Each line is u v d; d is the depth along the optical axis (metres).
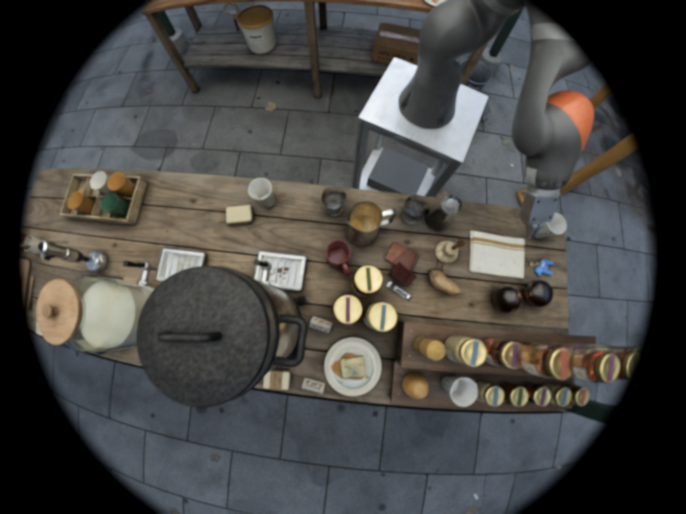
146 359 0.418
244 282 0.449
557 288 0.969
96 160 1.993
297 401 1.629
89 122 2.081
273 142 2.002
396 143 1.997
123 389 1.632
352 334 0.924
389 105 1.104
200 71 2.163
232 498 1.495
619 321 1.708
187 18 2.330
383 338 0.921
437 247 0.979
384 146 1.991
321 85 2.112
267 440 1.578
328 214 1.015
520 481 1.497
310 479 1.528
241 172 1.951
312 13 1.403
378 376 0.880
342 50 1.849
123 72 2.195
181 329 0.418
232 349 0.414
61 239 1.000
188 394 0.406
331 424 1.600
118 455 1.531
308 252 0.985
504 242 0.983
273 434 1.586
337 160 1.970
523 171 1.951
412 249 0.986
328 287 0.958
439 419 1.601
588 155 1.991
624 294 1.749
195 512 1.464
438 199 1.026
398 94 1.117
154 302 0.437
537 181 0.576
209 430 1.587
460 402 0.742
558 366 0.530
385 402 0.877
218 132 2.026
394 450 1.564
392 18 2.287
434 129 1.080
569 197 1.909
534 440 1.556
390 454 1.559
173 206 1.025
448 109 1.014
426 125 1.065
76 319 0.478
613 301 1.740
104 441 1.547
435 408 0.882
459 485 1.509
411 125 1.083
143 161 1.982
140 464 1.525
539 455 1.532
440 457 1.550
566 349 0.536
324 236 0.997
